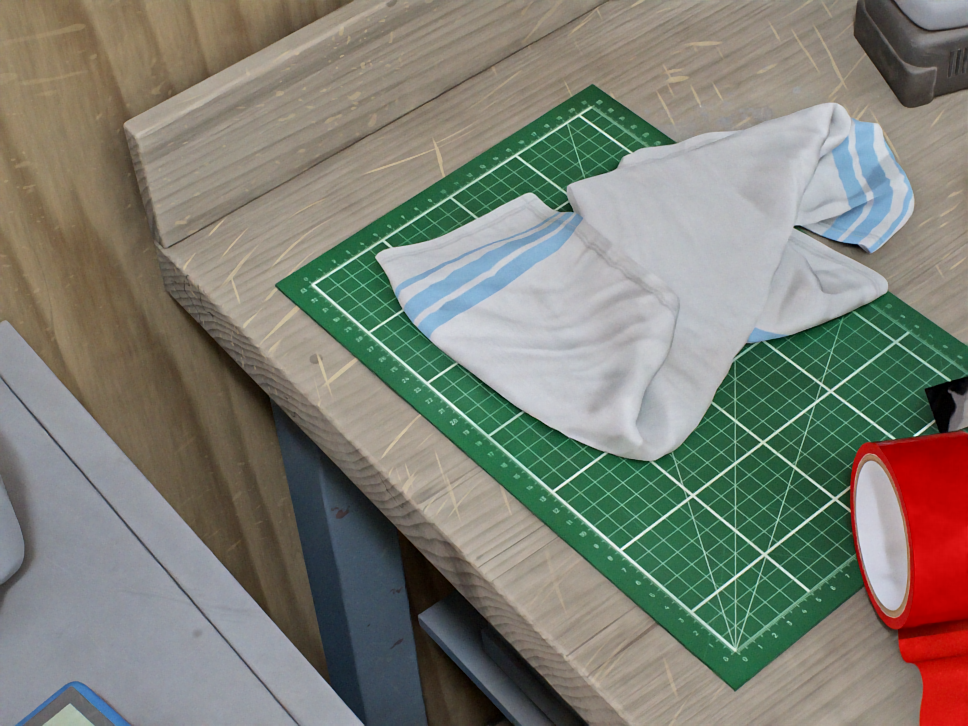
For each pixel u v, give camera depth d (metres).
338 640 1.470
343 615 1.425
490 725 1.881
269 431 1.422
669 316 1.090
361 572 1.398
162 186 1.167
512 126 1.253
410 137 1.252
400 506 1.089
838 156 1.212
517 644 1.050
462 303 1.137
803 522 1.043
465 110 1.265
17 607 1.041
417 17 1.219
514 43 1.288
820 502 1.051
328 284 1.171
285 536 1.507
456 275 1.147
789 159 1.170
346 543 1.366
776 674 0.990
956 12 1.206
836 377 1.104
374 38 1.206
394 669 1.501
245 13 1.181
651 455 1.062
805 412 1.090
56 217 1.181
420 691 1.544
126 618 1.033
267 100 1.180
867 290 1.127
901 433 1.077
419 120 1.261
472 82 1.281
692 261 1.137
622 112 1.250
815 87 1.260
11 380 1.142
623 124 1.243
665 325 1.088
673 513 1.052
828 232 1.176
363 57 1.210
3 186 1.142
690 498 1.057
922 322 1.126
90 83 1.139
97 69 1.136
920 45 1.215
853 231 1.171
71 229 1.194
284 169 1.223
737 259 1.138
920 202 1.191
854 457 1.068
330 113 1.220
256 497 1.457
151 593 1.042
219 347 1.337
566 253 1.147
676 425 1.072
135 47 1.144
